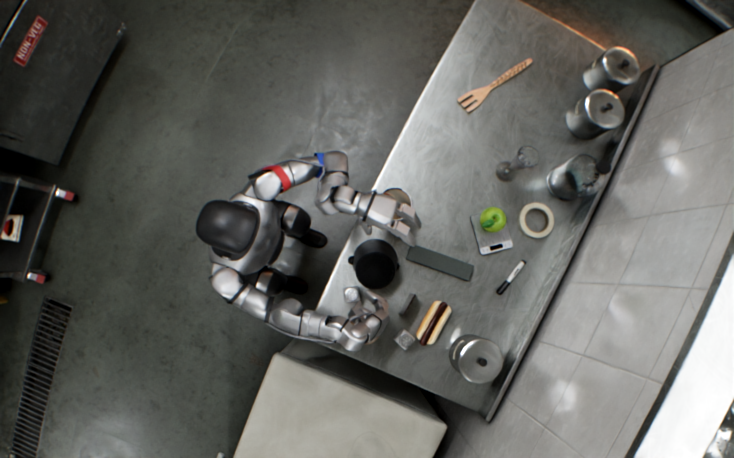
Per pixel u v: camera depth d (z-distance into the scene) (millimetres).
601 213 1380
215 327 2321
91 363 2300
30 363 2264
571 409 1162
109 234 2112
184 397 2411
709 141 925
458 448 1811
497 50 1304
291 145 2084
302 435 1651
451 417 2035
